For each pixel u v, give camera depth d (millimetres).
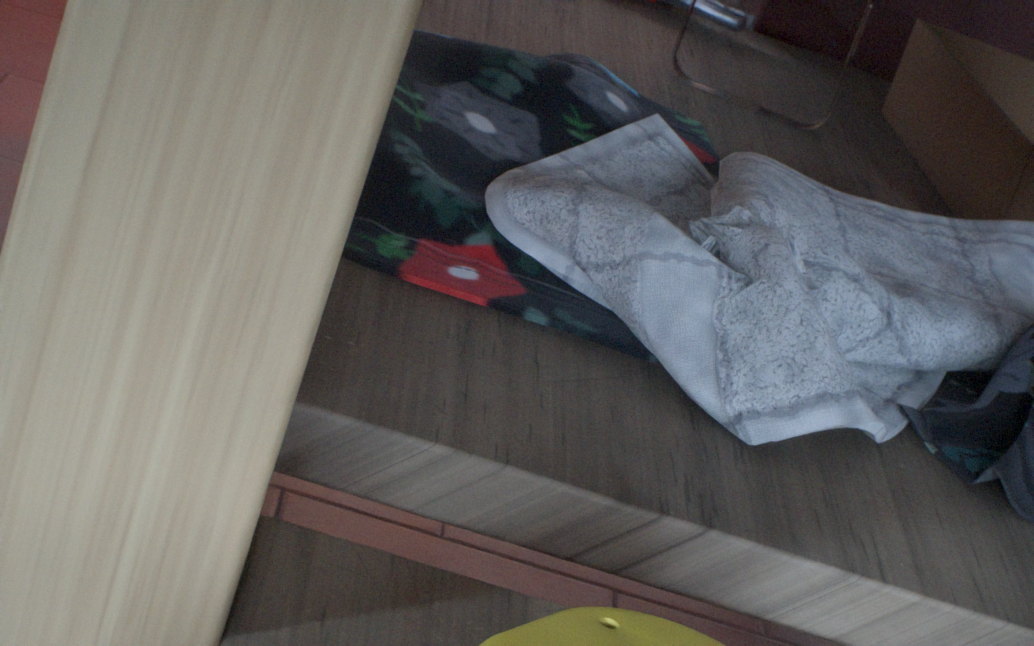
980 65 1047
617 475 569
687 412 624
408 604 474
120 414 417
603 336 643
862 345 678
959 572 586
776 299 617
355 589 473
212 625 435
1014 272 760
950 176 942
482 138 723
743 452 611
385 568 485
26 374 414
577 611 391
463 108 734
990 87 1054
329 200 397
